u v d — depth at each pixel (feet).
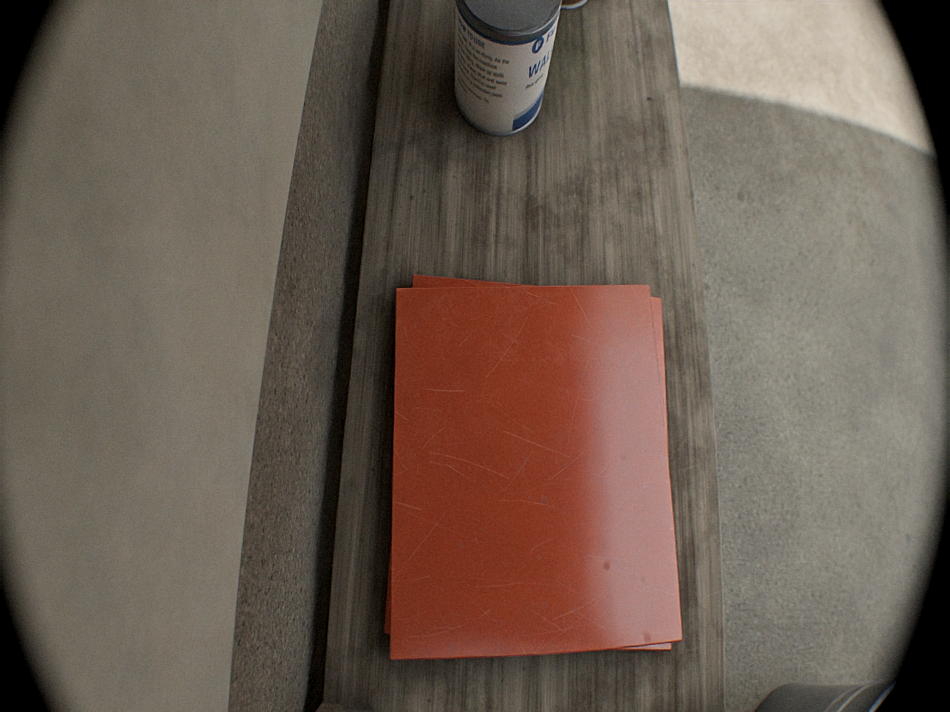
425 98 2.048
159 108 0.680
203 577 0.876
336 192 1.730
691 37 2.892
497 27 1.571
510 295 1.747
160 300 0.721
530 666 1.539
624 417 1.650
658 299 1.788
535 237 1.902
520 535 1.552
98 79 0.538
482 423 1.635
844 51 2.959
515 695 1.517
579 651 1.473
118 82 0.578
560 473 1.601
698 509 1.666
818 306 2.472
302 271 1.404
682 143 2.028
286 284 1.280
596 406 1.657
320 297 1.594
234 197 0.957
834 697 1.583
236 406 1.011
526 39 1.594
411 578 1.514
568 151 2.000
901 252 2.581
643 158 2.003
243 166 0.988
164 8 0.661
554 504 1.577
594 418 1.647
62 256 0.506
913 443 2.297
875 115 2.833
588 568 1.531
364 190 2.198
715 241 2.544
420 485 1.582
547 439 1.627
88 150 0.535
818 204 2.629
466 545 1.541
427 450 1.610
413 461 1.600
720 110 2.759
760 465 2.262
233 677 1.000
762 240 2.556
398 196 1.933
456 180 1.955
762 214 2.596
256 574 1.135
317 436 1.622
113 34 0.554
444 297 1.740
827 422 2.319
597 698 1.517
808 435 2.301
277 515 1.272
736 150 2.693
